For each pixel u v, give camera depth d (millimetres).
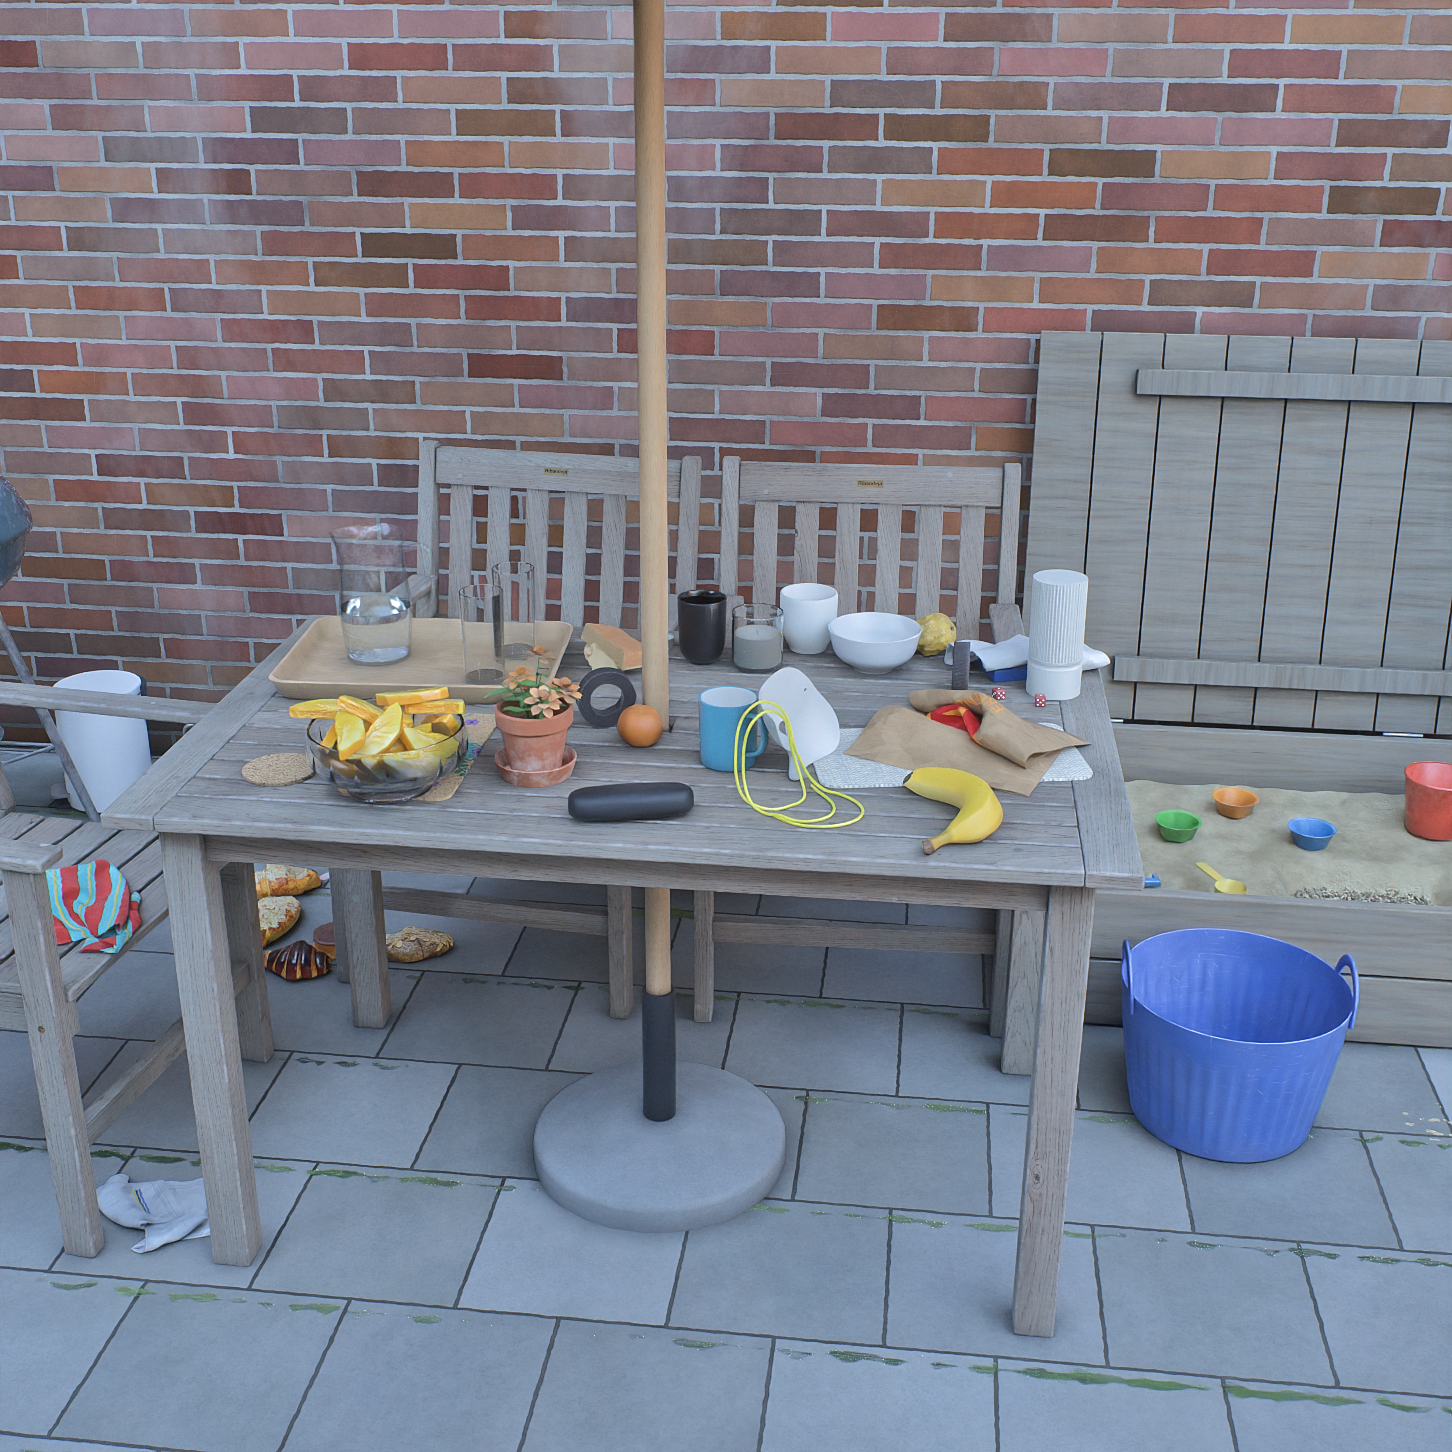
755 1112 2806
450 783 2306
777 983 3283
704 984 3124
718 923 3089
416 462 3905
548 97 3578
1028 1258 2363
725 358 3733
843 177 3566
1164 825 3548
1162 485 3634
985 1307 2466
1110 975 3106
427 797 2265
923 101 3493
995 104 3479
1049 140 3491
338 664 2714
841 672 2710
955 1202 2683
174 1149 2798
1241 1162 2773
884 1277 2523
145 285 3830
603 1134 2728
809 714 2388
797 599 2819
